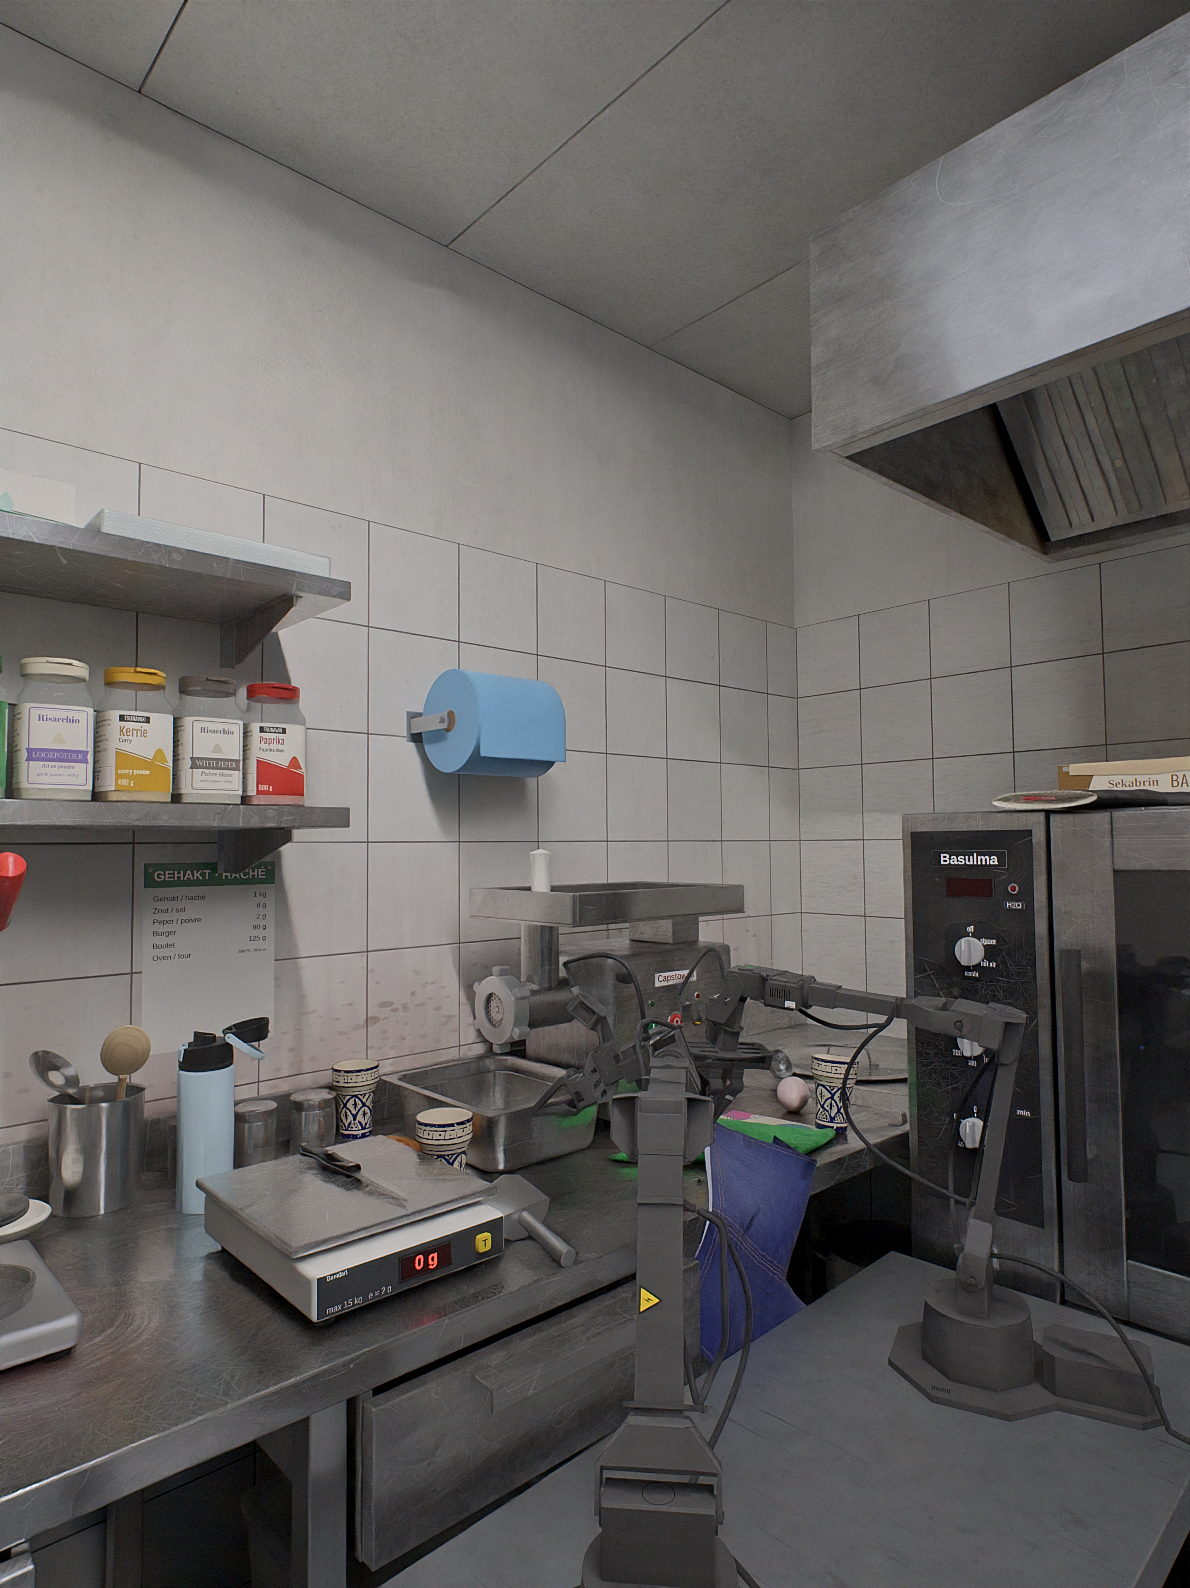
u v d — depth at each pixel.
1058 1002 1.369
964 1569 0.843
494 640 1.923
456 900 1.835
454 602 1.861
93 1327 0.957
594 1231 1.186
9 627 1.342
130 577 1.268
